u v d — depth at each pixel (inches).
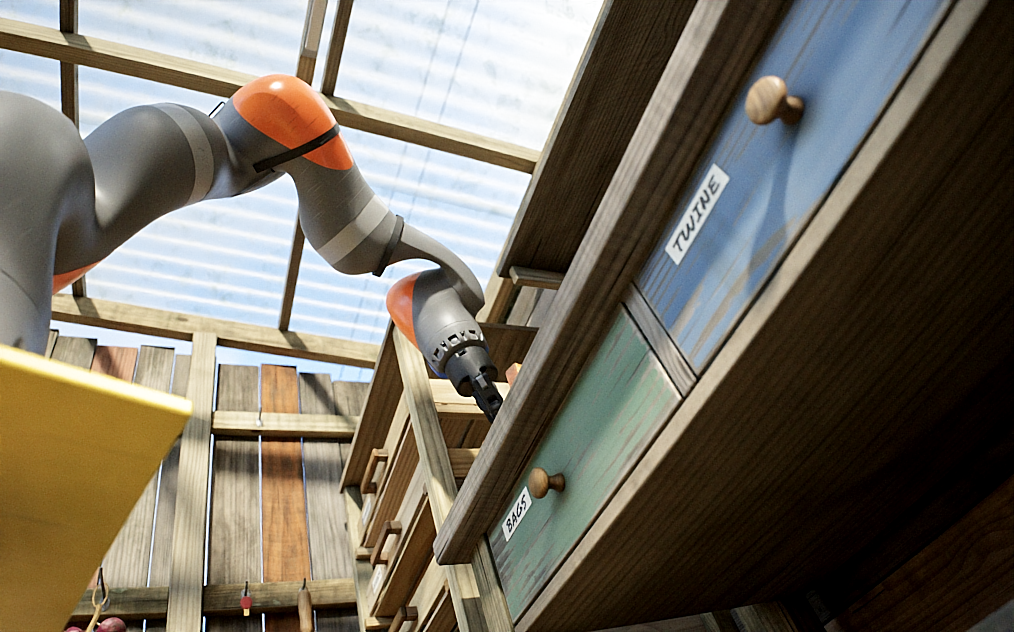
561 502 26.81
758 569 31.54
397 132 68.96
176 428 14.89
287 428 77.14
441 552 34.44
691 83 18.92
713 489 23.80
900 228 16.51
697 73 18.74
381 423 63.91
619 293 24.21
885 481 28.47
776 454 23.31
